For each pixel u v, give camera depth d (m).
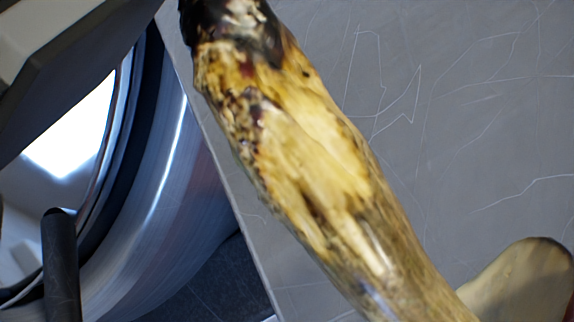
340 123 0.135
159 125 0.590
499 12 0.219
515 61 0.217
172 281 0.661
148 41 0.593
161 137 0.590
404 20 0.233
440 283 0.132
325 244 0.131
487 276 0.147
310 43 0.249
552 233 0.216
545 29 0.213
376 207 0.130
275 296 0.262
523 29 0.216
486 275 0.147
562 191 0.213
